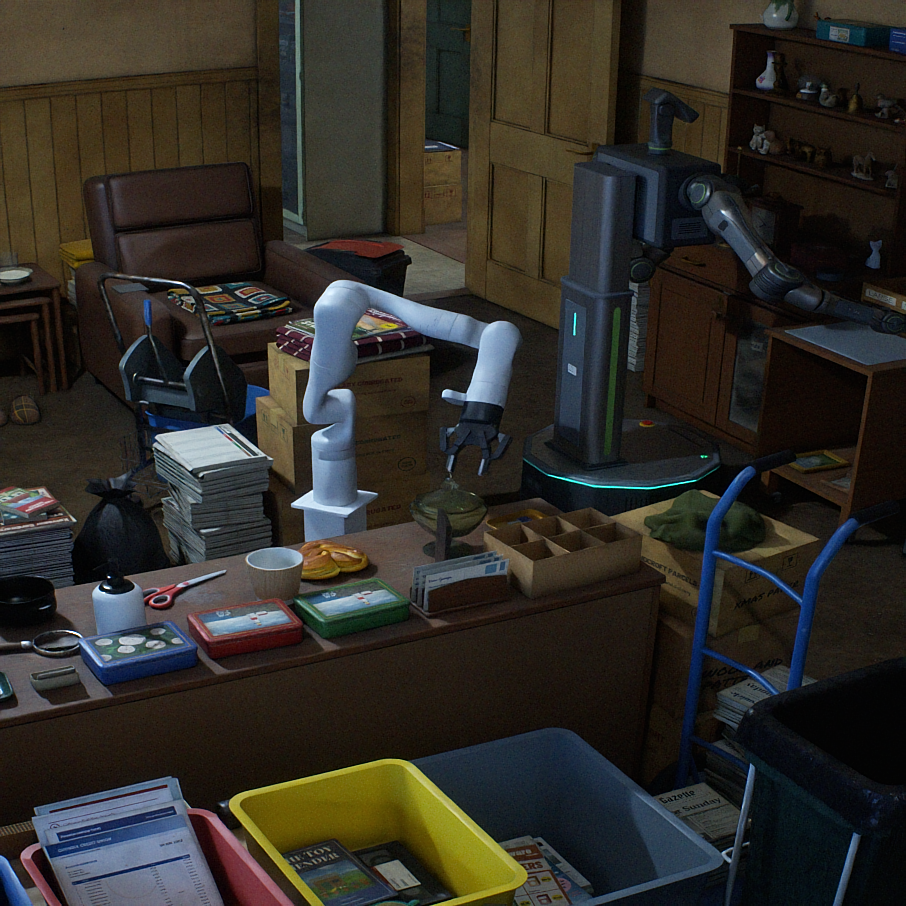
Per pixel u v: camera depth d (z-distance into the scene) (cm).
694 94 588.1
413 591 301.5
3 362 636.6
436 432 568.4
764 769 263.5
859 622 436.3
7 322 577.9
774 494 507.9
